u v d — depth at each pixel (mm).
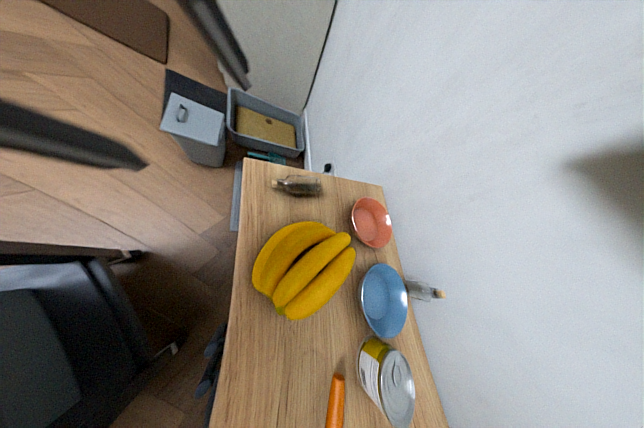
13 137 73
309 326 256
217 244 820
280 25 918
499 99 294
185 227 783
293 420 216
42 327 451
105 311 494
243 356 208
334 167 815
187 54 1096
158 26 1057
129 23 985
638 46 223
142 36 993
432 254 368
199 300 727
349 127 717
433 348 365
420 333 390
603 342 222
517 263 263
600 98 230
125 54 930
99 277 514
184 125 713
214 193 890
